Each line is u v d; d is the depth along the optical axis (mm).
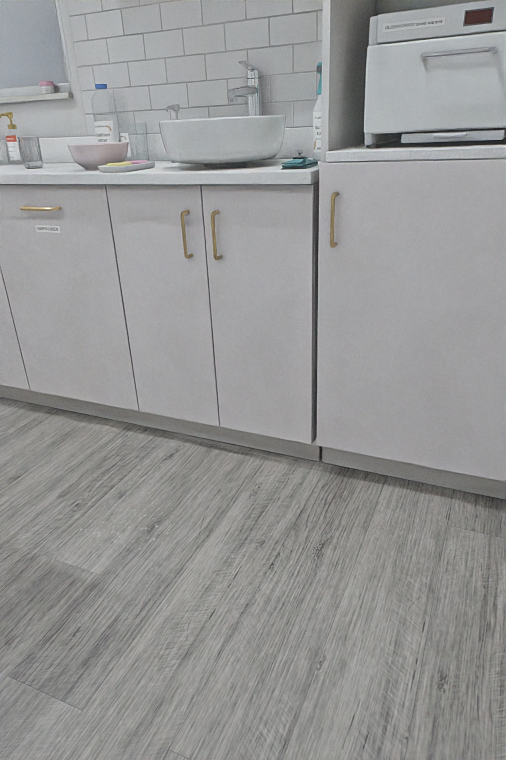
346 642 1144
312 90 1669
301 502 1568
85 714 1030
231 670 1097
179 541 1444
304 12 1594
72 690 1075
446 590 1257
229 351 1640
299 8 1595
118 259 1670
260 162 1669
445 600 1231
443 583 1276
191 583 1310
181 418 1830
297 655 1121
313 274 1443
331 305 1445
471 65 1166
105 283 1729
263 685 1065
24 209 1695
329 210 1346
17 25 2089
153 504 1590
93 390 1950
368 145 1378
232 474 1709
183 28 1752
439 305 1330
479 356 1341
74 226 1688
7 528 1524
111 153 1626
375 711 1010
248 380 1654
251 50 1695
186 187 1480
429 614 1199
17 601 1285
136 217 1583
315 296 1479
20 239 1801
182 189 1487
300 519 1502
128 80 1899
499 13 1116
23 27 2082
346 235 1354
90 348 1872
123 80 1906
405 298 1357
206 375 1713
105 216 1626
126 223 1606
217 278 1555
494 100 1174
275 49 1666
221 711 1022
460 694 1033
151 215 1560
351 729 982
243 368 1644
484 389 1369
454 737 963
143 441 1913
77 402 2112
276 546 1410
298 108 1707
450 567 1320
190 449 1852
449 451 1477
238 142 1421
